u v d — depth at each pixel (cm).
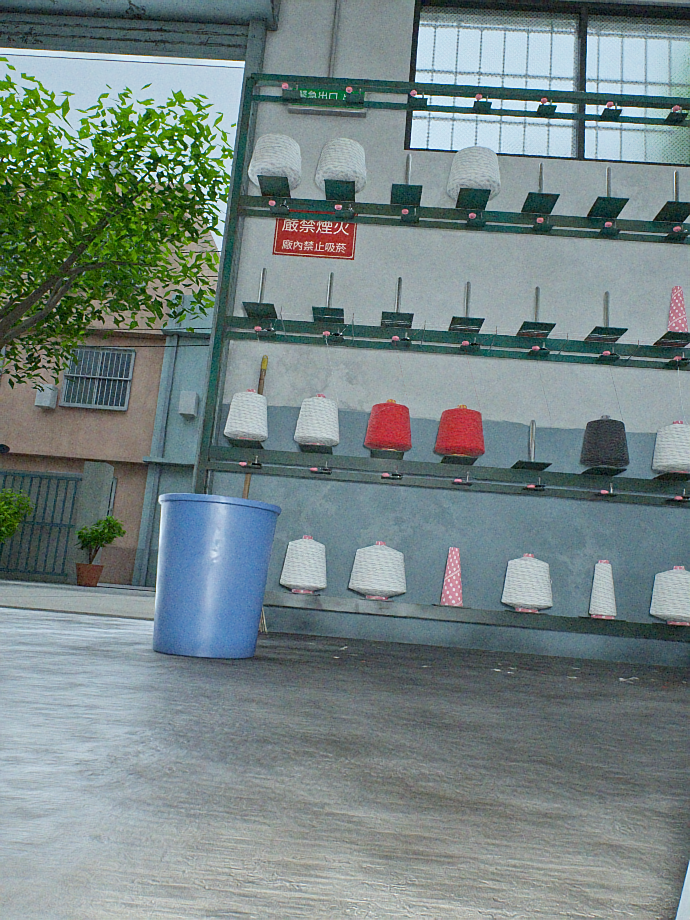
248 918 35.5
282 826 49.8
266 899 37.9
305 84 252.3
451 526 287.6
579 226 238.5
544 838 52.0
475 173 225.9
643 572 282.4
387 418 213.7
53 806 49.9
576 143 324.8
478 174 226.0
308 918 36.1
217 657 158.9
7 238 745.5
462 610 215.3
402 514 289.0
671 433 212.5
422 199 315.7
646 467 290.4
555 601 281.0
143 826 47.4
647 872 46.8
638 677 206.8
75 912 34.6
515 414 295.9
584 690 157.9
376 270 309.7
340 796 58.4
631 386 297.1
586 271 307.4
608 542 284.9
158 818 49.3
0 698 89.0
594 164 317.0
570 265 308.1
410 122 325.4
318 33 333.2
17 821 46.4
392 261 310.3
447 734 90.4
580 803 62.6
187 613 159.2
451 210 240.7
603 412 295.2
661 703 145.3
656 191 313.8
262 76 252.4
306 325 233.9
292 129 323.8
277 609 282.8
